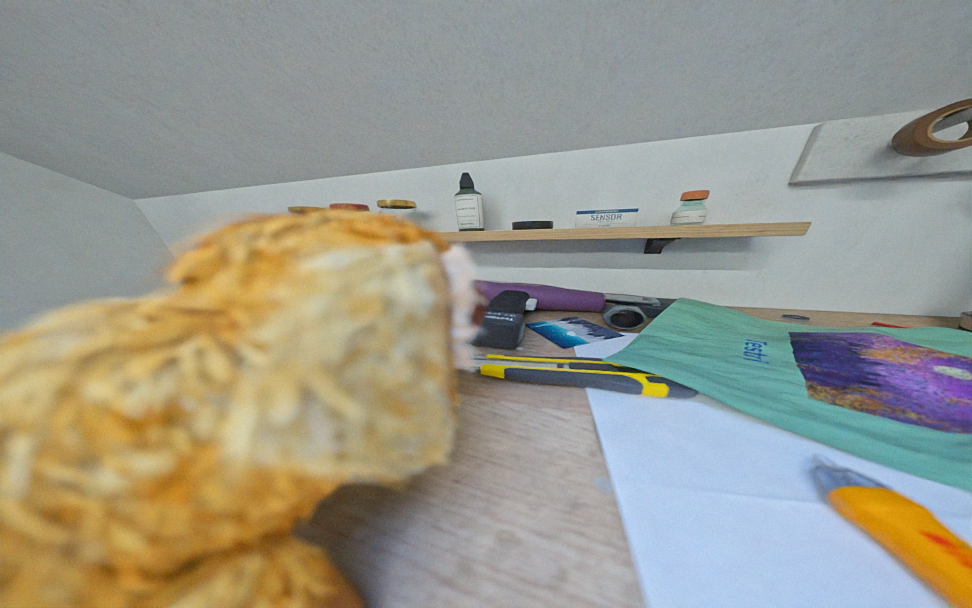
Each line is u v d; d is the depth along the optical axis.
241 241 0.058
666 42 0.238
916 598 0.081
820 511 0.107
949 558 0.080
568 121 0.329
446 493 0.118
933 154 0.245
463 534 0.101
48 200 0.598
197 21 0.263
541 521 0.106
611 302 0.414
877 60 0.234
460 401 0.185
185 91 0.347
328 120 0.369
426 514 0.109
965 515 0.104
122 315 0.052
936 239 0.316
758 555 0.093
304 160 0.462
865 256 0.343
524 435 0.152
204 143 0.447
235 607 0.050
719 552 0.094
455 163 0.427
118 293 0.703
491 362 0.220
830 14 0.209
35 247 0.590
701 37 0.232
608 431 0.153
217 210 0.637
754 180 0.336
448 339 0.074
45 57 0.321
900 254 0.332
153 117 0.400
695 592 0.083
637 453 0.137
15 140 0.498
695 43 0.237
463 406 0.179
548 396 0.189
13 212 0.563
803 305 0.391
